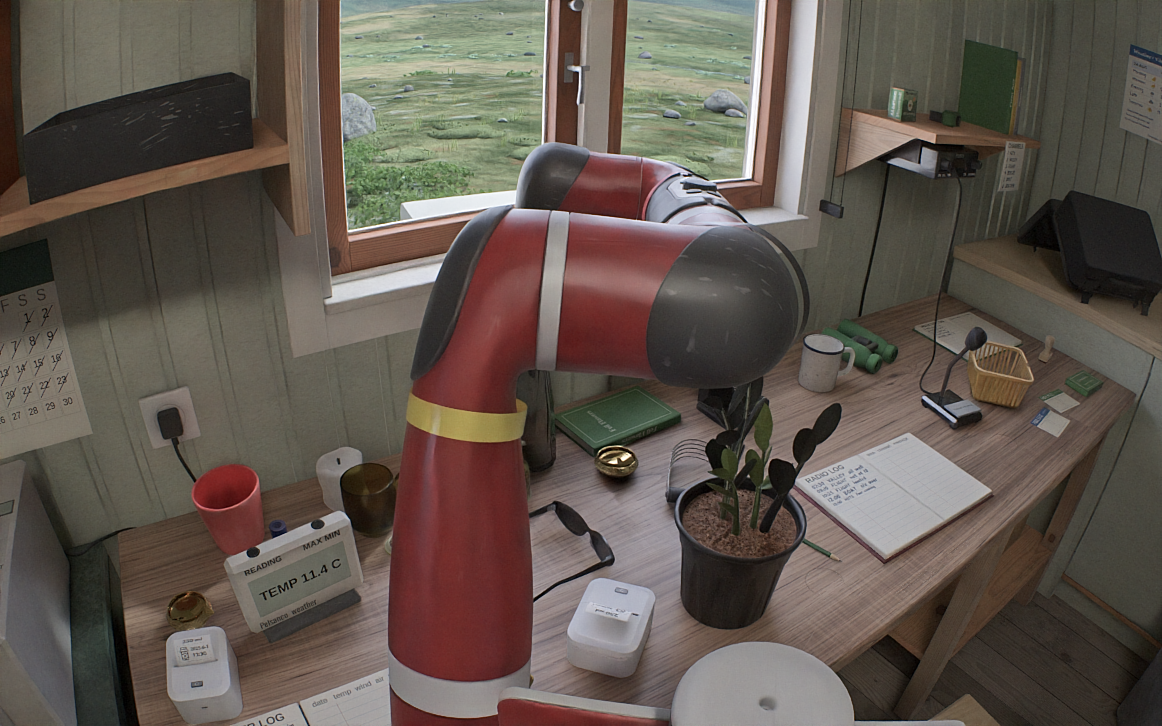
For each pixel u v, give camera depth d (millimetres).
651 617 837
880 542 980
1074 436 1264
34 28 576
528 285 423
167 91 718
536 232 433
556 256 426
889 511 1043
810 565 958
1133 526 1530
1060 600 1807
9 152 592
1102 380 1498
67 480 848
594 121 1176
